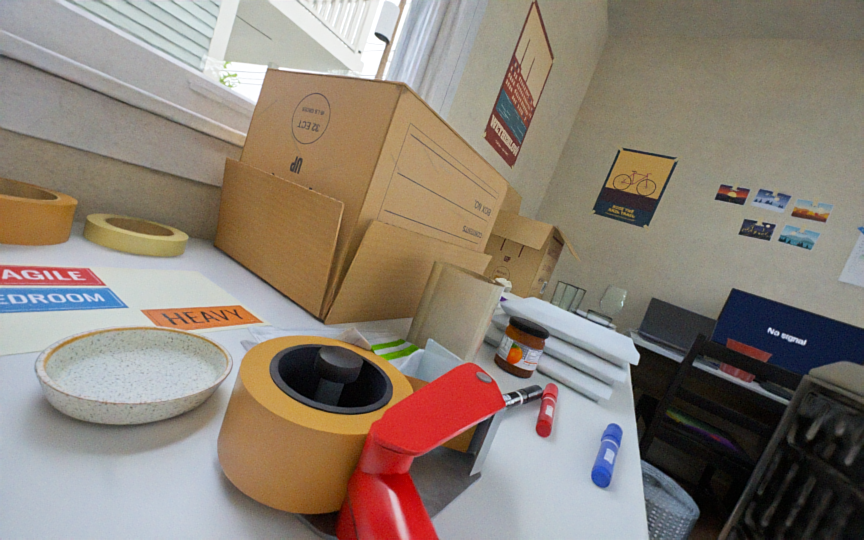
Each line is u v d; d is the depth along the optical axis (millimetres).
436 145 497
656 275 2131
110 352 238
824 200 1787
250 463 170
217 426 219
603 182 2325
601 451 345
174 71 582
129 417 189
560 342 570
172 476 177
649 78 2237
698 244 2038
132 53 533
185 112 541
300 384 248
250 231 522
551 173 2467
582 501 279
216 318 351
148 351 254
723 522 1724
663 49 2210
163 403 194
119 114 516
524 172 2022
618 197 2270
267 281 502
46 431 176
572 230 2400
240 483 172
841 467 950
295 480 168
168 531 152
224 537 158
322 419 174
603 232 2301
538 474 293
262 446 168
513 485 267
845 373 1068
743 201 1949
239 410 177
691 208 2069
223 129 593
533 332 501
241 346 320
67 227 396
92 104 489
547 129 2074
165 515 158
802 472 1054
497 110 1484
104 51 509
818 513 964
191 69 611
